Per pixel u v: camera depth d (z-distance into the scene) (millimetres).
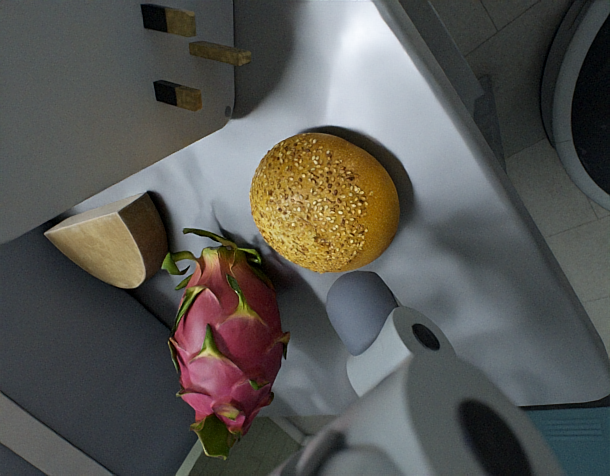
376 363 97
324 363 270
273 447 2604
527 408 1391
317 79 135
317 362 273
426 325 105
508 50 767
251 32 134
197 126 137
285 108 149
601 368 166
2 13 64
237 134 167
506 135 879
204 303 187
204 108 137
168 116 119
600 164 621
